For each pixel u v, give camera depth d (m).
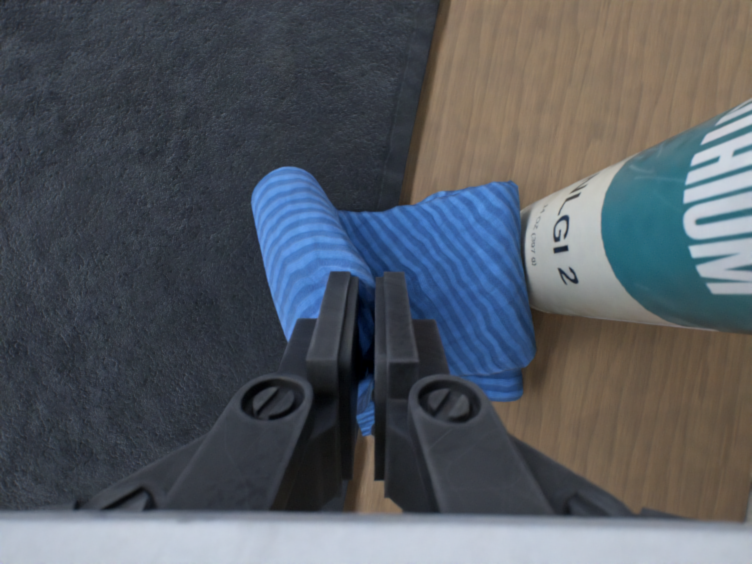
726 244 0.074
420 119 0.182
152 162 0.170
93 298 0.167
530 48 0.187
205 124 0.172
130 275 0.168
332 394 0.066
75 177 0.168
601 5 0.190
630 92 0.189
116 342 0.167
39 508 0.050
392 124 0.177
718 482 0.185
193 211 0.170
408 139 0.177
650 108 0.190
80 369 0.165
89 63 0.170
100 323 0.166
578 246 0.120
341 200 0.175
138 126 0.170
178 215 0.170
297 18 0.176
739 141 0.073
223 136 0.172
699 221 0.079
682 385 0.186
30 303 0.165
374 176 0.176
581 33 0.189
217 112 0.173
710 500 0.184
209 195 0.171
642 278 0.098
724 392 0.187
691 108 0.191
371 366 0.097
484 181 0.183
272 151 0.174
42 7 0.170
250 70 0.174
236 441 0.051
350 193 0.175
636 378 0.184
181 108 0.172
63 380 0.165
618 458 0.182
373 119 0.177
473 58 0.185
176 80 0.172
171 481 0.052
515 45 0.187
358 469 0.175
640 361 0.185
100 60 0.170
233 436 0.052
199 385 0.168
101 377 0.166
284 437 0.052
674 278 0.089
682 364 0.186
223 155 0.172
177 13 0.173
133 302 0.168
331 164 0.175
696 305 0.089
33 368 0.164
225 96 0.173
